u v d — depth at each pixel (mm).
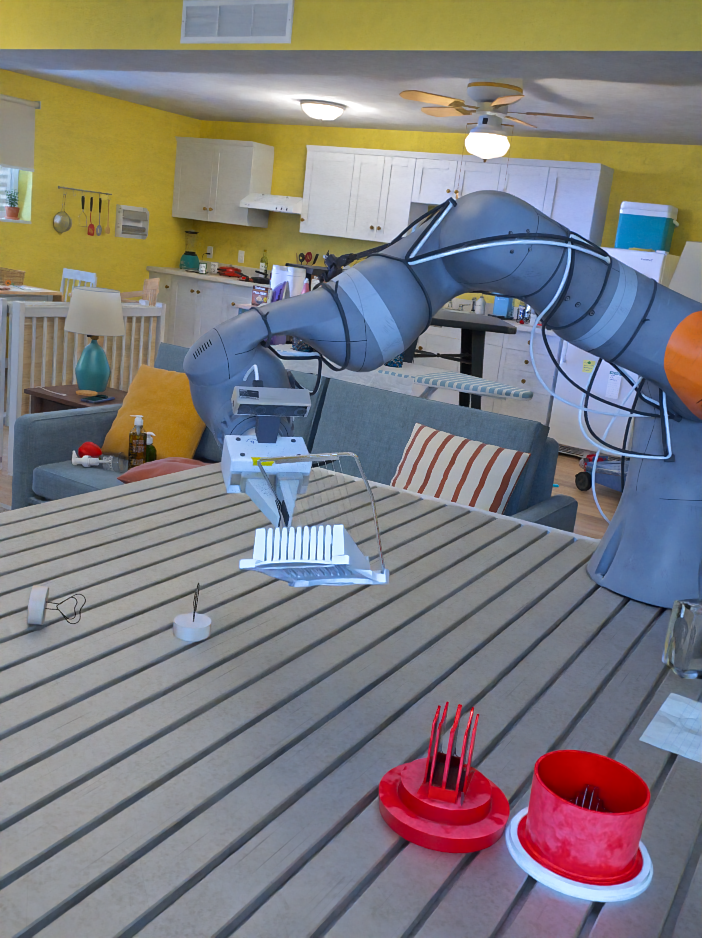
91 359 4248
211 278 8639
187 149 8958
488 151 4968
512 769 923
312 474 1963
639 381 1438
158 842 766
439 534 1656
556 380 7148
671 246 7055
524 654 1213
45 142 7767
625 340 1335
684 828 860
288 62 4172
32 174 7729
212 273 9160
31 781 812
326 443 3468
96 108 8130
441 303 1320
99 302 4148
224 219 8839
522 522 1806
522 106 6059
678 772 956
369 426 3385
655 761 972
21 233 7764
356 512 1728
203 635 1124
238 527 1561
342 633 1192
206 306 8777
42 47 4629
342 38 3747
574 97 5512
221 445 1169
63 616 1121
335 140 8458
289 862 748
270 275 8762
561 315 1302
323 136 8519
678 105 5371
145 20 4264
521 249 1205
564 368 6916
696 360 1324
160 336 5529
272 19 3910
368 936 679
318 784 859
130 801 810
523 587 1439
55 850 739
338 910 711
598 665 1190
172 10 4176
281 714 975
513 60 3557
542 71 3697
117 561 1345
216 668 1058
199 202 8979
